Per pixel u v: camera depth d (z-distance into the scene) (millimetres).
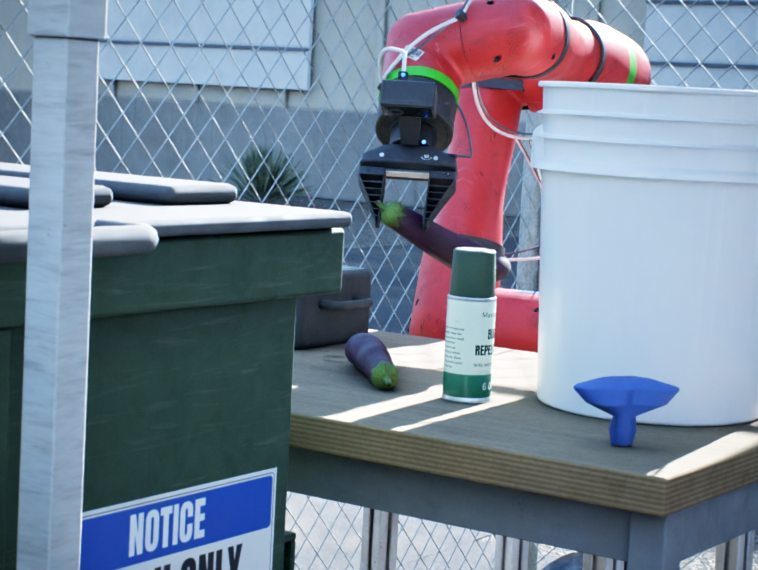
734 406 2014
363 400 2051
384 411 1988
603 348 1999
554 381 2057
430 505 1908
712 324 1981
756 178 1964
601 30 2558
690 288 1969
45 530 1171
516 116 2768
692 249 1963
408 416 1965
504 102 2750
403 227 2215
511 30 2289
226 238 1522
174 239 1467
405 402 2053
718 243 1968
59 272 1153
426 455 1859
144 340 1493
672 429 1974
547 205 2062
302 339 2416
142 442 1504
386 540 2732
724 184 1959
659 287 1969
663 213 1958
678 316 1973
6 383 1336
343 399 2051
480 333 2063
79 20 1140
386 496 1938
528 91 2732
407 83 2191
